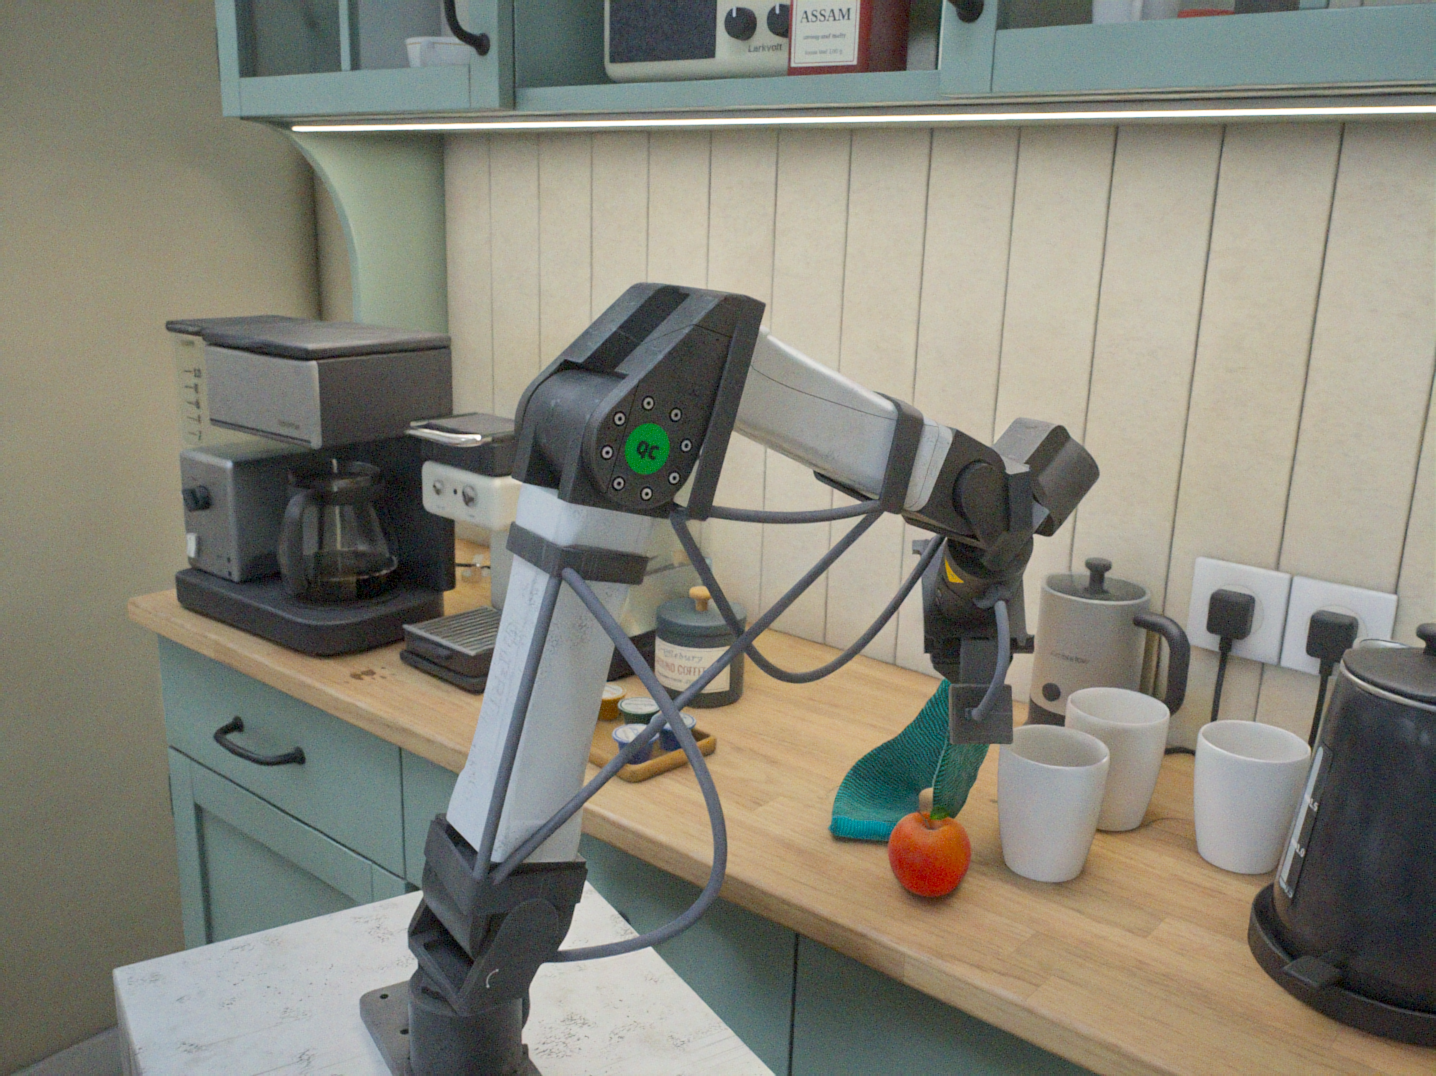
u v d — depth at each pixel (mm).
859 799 1073
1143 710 1091
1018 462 853
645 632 1375
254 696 1472
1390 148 1023
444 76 1269
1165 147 1136
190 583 1517
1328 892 832
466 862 701
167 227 1854
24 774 1849
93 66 1735
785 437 726
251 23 1522
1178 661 1124
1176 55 818
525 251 1692
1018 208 1236
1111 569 1242
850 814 1045
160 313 1871
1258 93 818
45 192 1720
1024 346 1258
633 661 636
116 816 1969
